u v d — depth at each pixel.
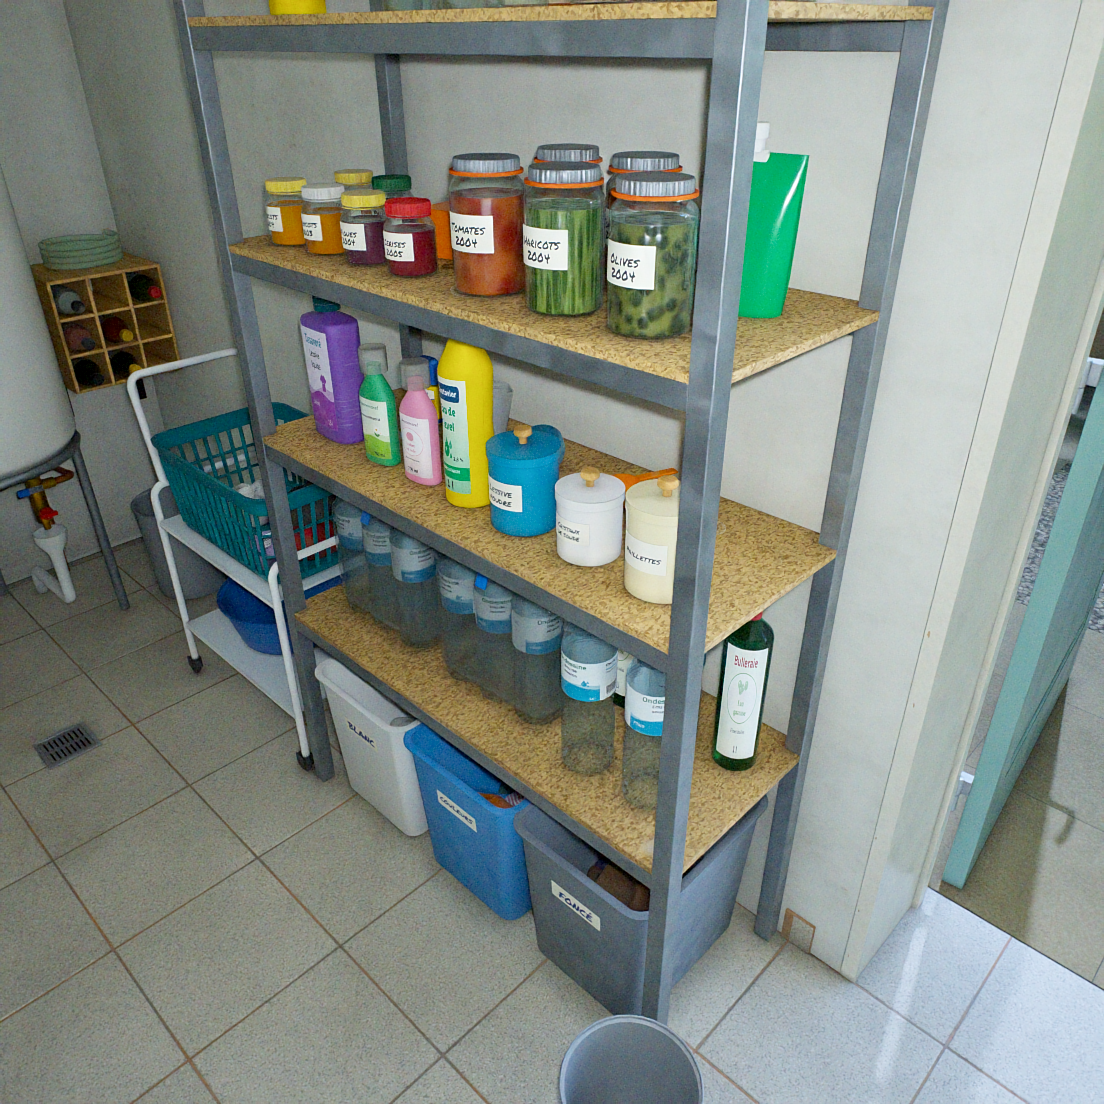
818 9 0.796
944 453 1.146
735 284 0.849
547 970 1.652
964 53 0.967
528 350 1.056
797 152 1.137
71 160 2.543
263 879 1.832
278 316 2.205
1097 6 0.872
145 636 2.575
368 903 1.780
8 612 2.685
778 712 1.514
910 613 1.266
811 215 1.154
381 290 1.217
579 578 1.208
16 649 2.523
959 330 1.077
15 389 2.151
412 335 1.803
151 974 1.648
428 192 1.654
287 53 1.797
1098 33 0.879
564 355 1.017
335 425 1.591
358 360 1.551
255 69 1.894
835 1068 1.493
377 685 1.681
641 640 1.105
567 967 1.623
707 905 1.569
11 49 2.355
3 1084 1.476
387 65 1.560
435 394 1.652
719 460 0.942
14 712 2.288
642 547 1.119
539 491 1.273
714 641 1.089
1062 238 1.001
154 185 2.414
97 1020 1.571
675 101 1.231
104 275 2.469
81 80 2.492
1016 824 1.949
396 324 1.874
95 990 1.620
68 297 2.434
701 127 1.218
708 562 1.003
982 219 1.015
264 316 2.254
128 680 2.400
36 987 1.626
